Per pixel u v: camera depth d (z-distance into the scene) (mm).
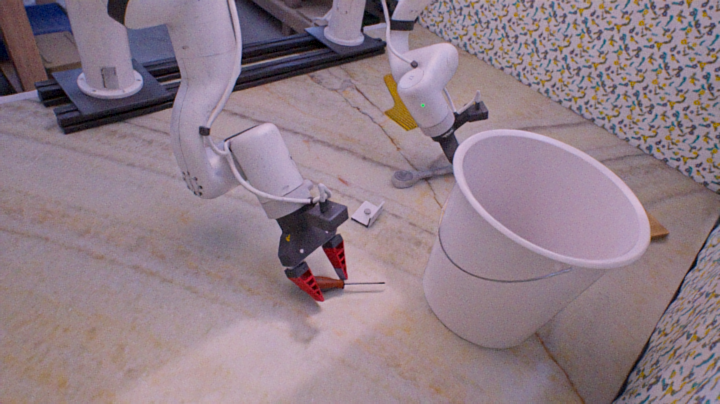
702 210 1127
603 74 1301
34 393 542
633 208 621
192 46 573
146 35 2945
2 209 727
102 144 883
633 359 750
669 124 1225
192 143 606
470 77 1438
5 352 570
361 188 936
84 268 678
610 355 747
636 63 1230
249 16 3472
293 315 687
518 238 520
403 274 789
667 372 572
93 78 900
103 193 792
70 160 835
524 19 1402
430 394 637
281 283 726
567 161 707
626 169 1203
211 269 720
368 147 1049
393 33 913
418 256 827
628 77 1257
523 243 518
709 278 756
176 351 612
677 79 1172
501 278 586
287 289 720
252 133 615
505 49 1484
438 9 1611
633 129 1294
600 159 1215
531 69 1445
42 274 657
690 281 879
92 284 661
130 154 878
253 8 3598
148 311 647
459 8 1545
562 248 748
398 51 931
